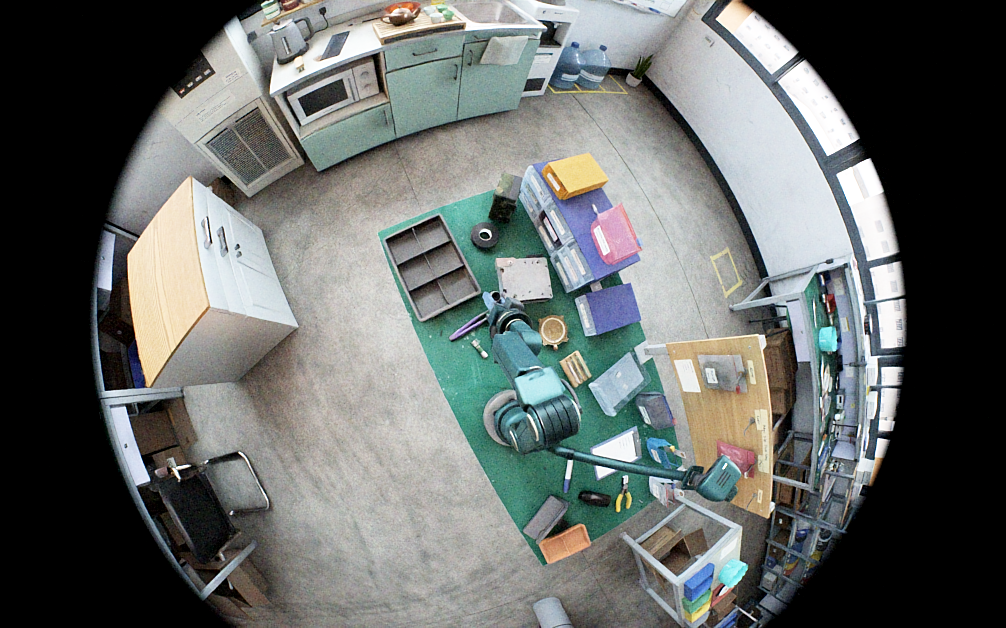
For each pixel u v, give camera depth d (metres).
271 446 1.300
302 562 1.204
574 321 0.845
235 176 1.129
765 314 1.989
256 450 1.272
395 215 1.556
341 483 1.357
